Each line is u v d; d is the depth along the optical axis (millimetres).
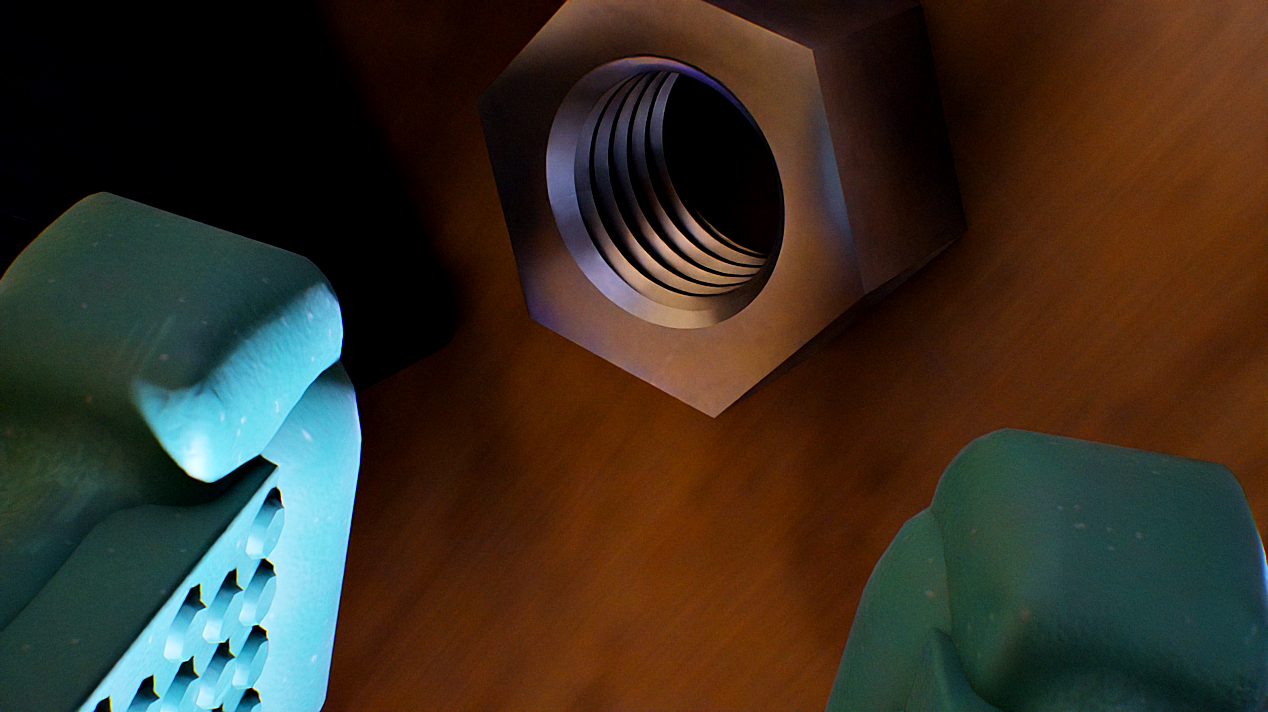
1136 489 100
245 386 98
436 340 184
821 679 183
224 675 101
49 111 164
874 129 150
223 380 97
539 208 162
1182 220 151
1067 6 150
